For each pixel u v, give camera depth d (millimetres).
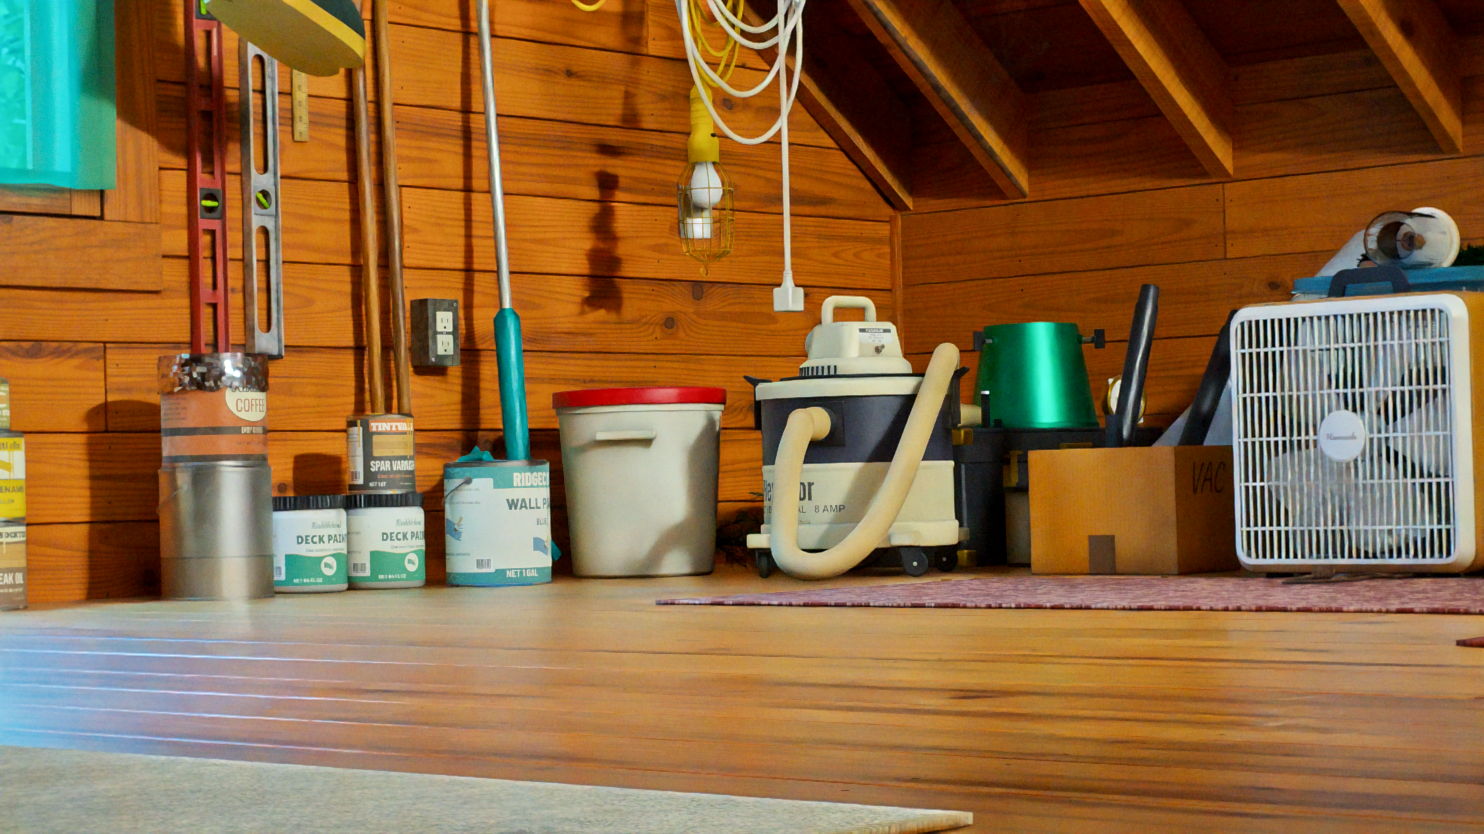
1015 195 5788
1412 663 2288
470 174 5158
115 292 4603
